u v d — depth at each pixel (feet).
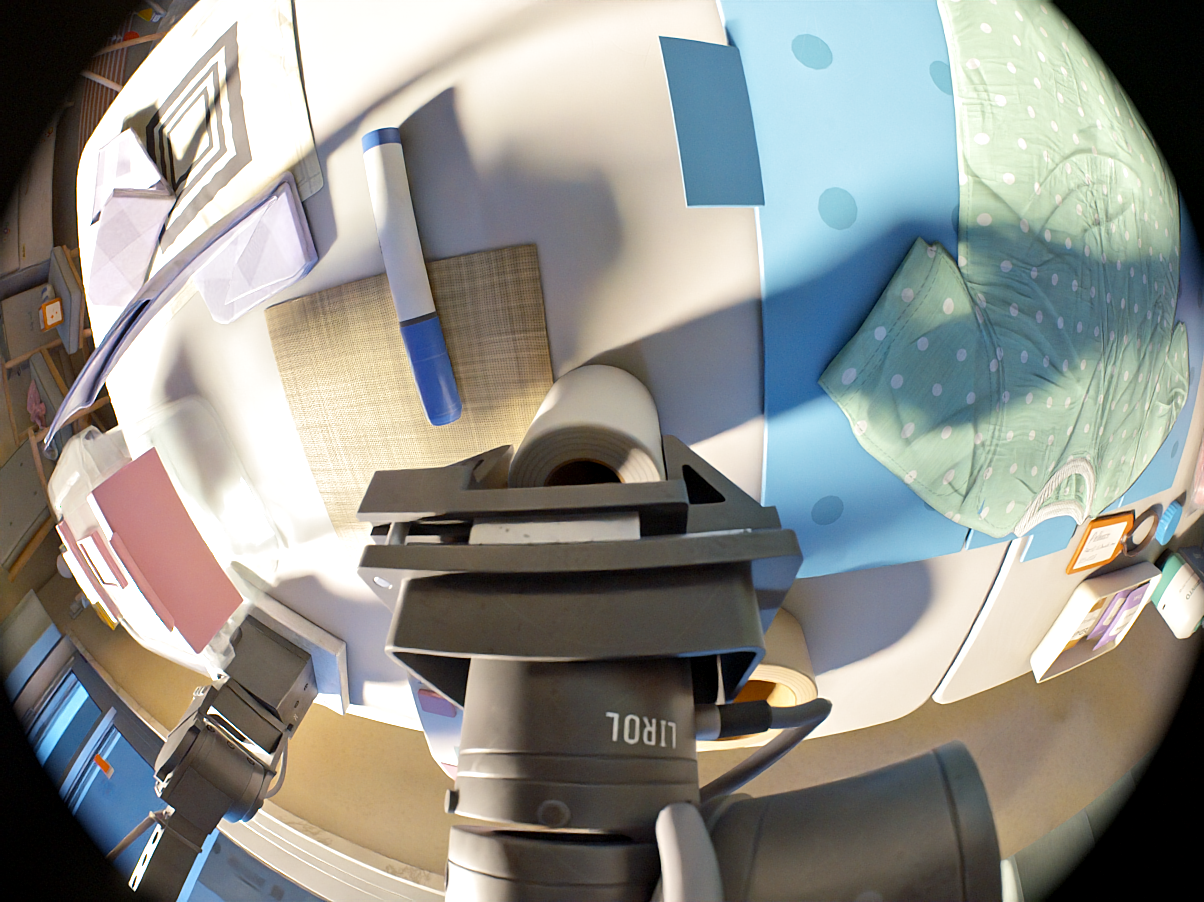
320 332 0.637
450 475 0.376
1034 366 0.474
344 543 0.847
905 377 0.529
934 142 0.380
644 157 0.485
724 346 0.586
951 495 0.603
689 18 0.380
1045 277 0.406
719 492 0.440
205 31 0.336
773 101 0.407
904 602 0.756
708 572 0.298
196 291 0.622
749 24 0.357
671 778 0.229
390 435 0.708
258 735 0.790
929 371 0.519
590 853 0.177
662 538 0.340
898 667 0.855
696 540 0.305
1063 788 0.644
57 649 1.849
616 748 0.230
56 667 1.731
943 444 0.563
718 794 0.318
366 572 0.316
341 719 1.868
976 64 0.284
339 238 0.568
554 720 0.241
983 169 0.368
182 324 0.663
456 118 0.477
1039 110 0.276
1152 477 0.487
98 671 1.696
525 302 0.586
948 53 0.298
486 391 0.652
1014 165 0.341
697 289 0.556
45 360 2.504
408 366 0.648
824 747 1.439
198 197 0.529
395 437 0.709
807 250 0.491
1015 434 0.530
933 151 0.387
